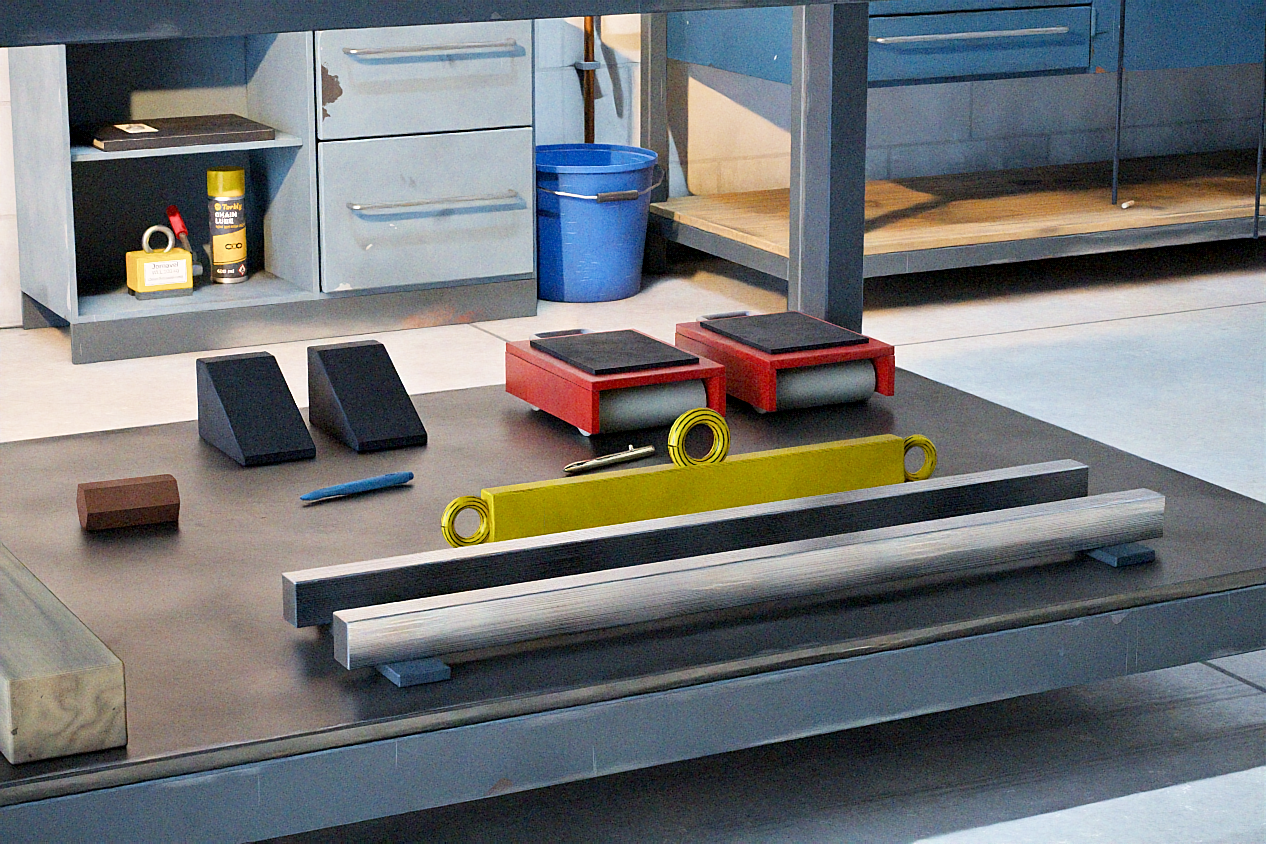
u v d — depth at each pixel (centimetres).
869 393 343.4
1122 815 271.9
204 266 501.1
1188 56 513.4
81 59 482.1
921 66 486.4
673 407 330.2
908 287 525.4
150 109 489.9
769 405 334.0
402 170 479.2
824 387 339.6
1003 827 269.0
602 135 535.1
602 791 278.0
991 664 264.0
